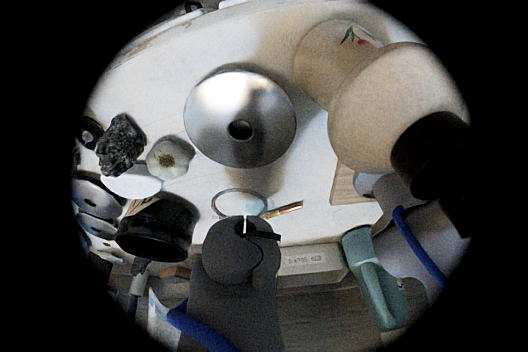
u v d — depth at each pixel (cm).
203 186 27.9
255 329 8.6
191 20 13.3
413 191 5.8
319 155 24.3
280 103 16.3
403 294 33.0
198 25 13.2
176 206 27.9
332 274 53.1
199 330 7.2
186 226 28.3
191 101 15.7
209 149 19.7
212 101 15.7
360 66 6.1
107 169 15.9
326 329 47.3
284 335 48.3
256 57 15.3
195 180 26.8
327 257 43.2
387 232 20.0
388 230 20.1
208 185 27.7
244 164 21.6
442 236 14.5
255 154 20.4
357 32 10.0
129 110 17.9
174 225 26.1
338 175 25.4
